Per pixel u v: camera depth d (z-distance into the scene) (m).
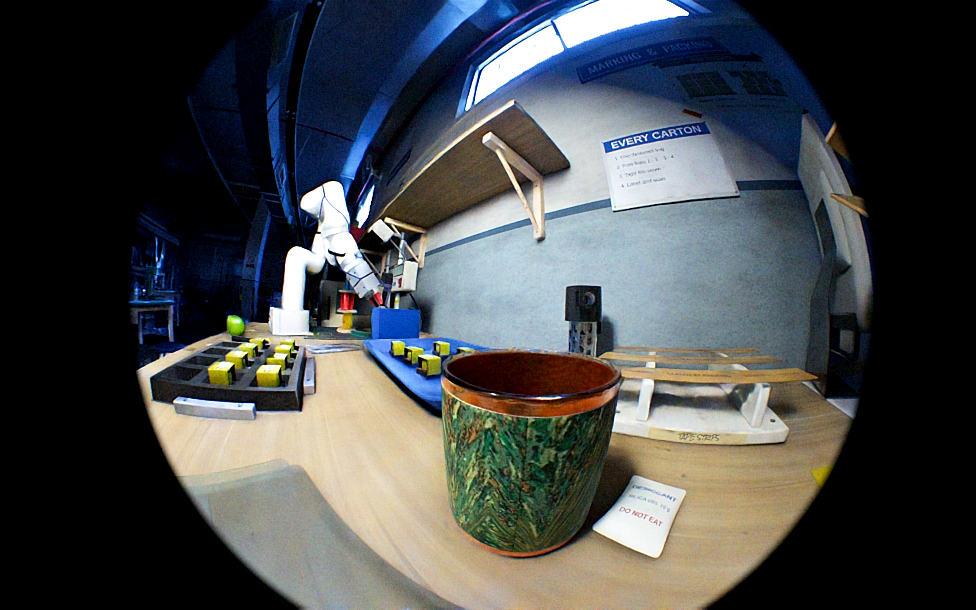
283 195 2.371
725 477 0.053
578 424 0.053
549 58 0.543
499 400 0.055
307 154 2.161
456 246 0.847
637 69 0.348
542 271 0.566
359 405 0.182
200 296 2.128
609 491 0.086
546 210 0.572
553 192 0.560
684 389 0.195
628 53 0.345
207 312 2.538
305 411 0.133
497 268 0.680
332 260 0.511
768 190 0.175
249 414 0.077
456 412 0.063
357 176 3.179
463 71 1.201
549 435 0.052
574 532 0.053
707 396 0.158
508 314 0.632
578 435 0.053
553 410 0.053
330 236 0.517
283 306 0.431
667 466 0.092
